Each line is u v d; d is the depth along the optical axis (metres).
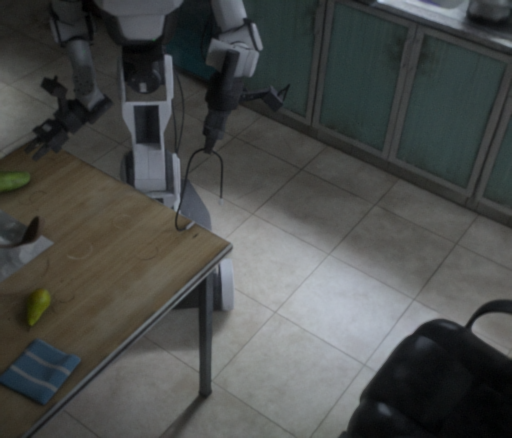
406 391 2.017
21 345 1.835
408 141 3.362
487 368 2.111
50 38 4.328
